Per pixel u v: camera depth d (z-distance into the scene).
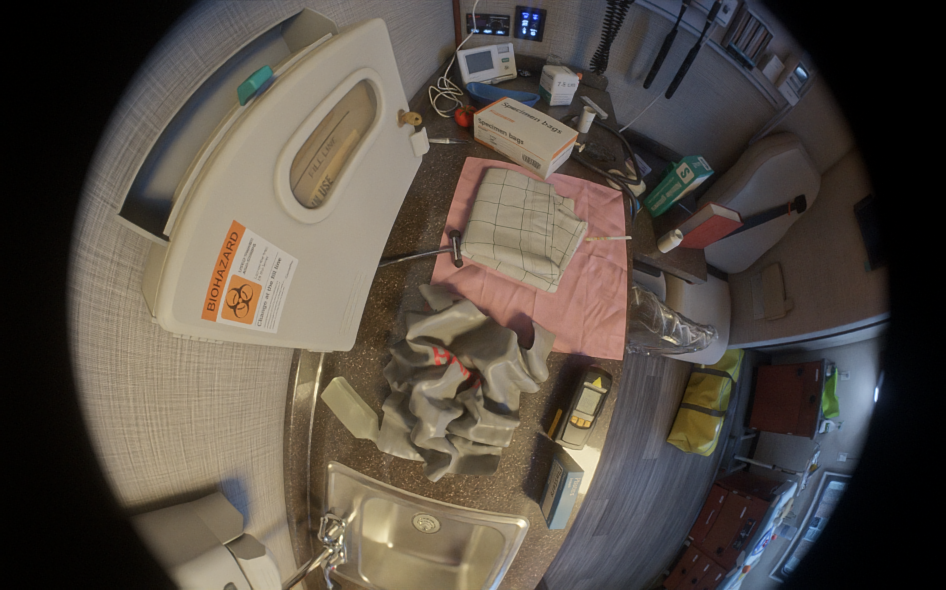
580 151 0.432
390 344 0.361
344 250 0.231
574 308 0.368
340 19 0.125
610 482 1.056
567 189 0.416
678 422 1.044
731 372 0.866
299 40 0.090
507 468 0.318
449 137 0.451
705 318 0.798
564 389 0.343
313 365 0.335
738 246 0.629
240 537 0.073
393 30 0.229
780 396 0.682
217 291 0.089
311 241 0.176
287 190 0.125
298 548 0.212
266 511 0.185
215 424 0.139
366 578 0.246
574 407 0.302
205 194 0.063
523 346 0.334
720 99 0.286
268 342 0.144
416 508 0.299
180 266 0.057
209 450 0.118
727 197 0.487
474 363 0.305
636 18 0.210
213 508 0.075
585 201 0.409
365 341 0.362
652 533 0.902
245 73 0.071
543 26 0.355
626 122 0.610
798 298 0.343
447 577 0.323
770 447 0.691
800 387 0.487
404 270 0.386
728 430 1.042
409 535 0.400
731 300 0.813
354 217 0.231
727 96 0.255
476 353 0.310
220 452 0.136
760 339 0.564
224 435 0.150
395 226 0.404
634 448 1.098
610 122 0.473
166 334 0.084
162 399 0.068
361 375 0.351
